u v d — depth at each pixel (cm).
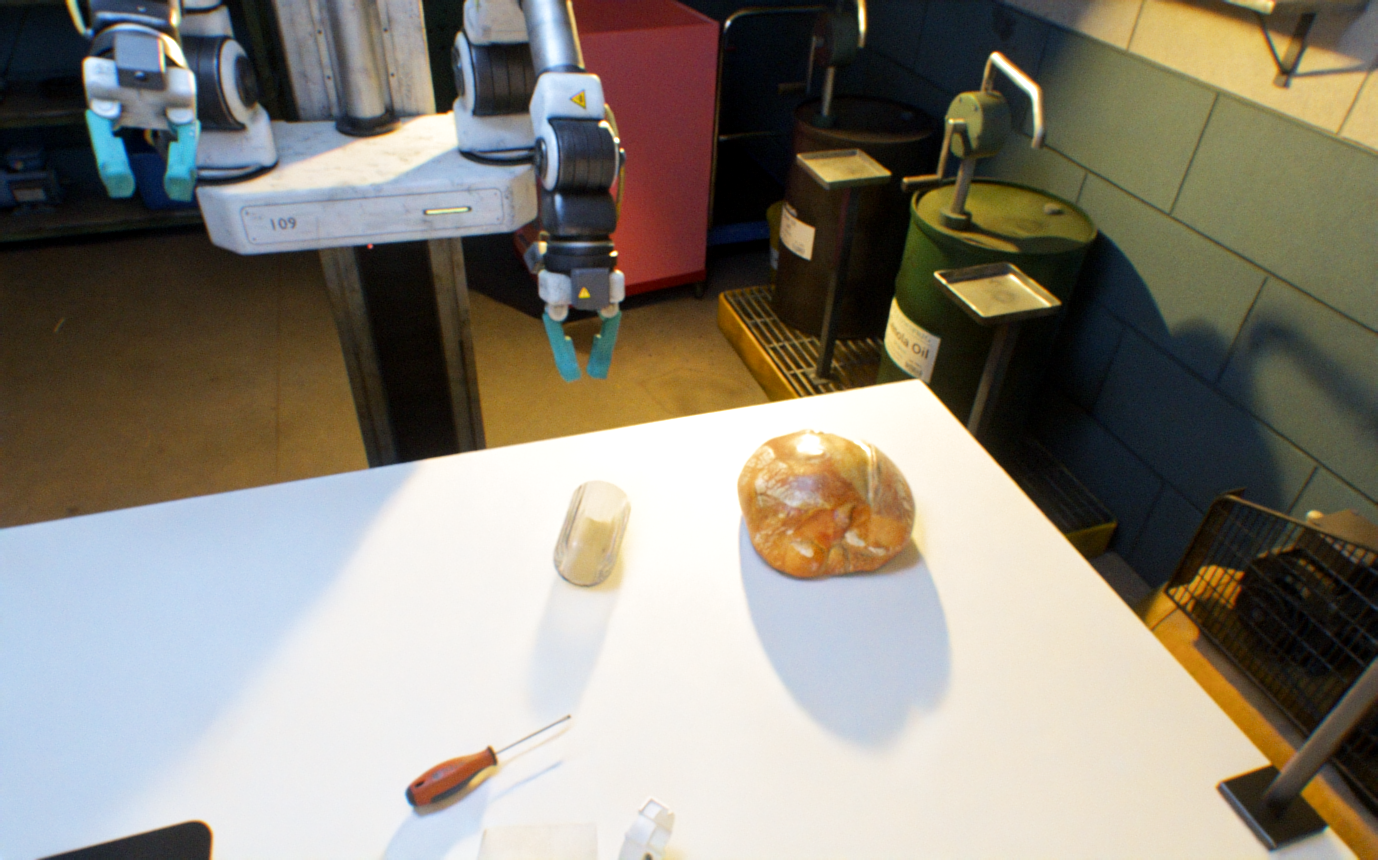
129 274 291.8
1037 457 218.3
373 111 123.4
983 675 85.6
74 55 295.4
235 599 88.7
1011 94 216.7
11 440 223.8
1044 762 78.5
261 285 290.1
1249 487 173.1
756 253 324.5
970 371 194.0
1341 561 124.6
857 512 91.9
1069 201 196.8
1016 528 102.1
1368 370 147.8
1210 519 135.8
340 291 144.6
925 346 196.3
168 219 302.7
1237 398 172.2
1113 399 202.6
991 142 171.0
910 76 254.6
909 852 71.5
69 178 316.3
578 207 80.3
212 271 295.9
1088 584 95.7
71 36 292.1
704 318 286.5
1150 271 186.5
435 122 129.0
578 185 79.9
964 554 98.4
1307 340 156.9
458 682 82.2
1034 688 84.7
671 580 93.4
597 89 80.8
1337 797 124.3
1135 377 195.3
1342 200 147.0
